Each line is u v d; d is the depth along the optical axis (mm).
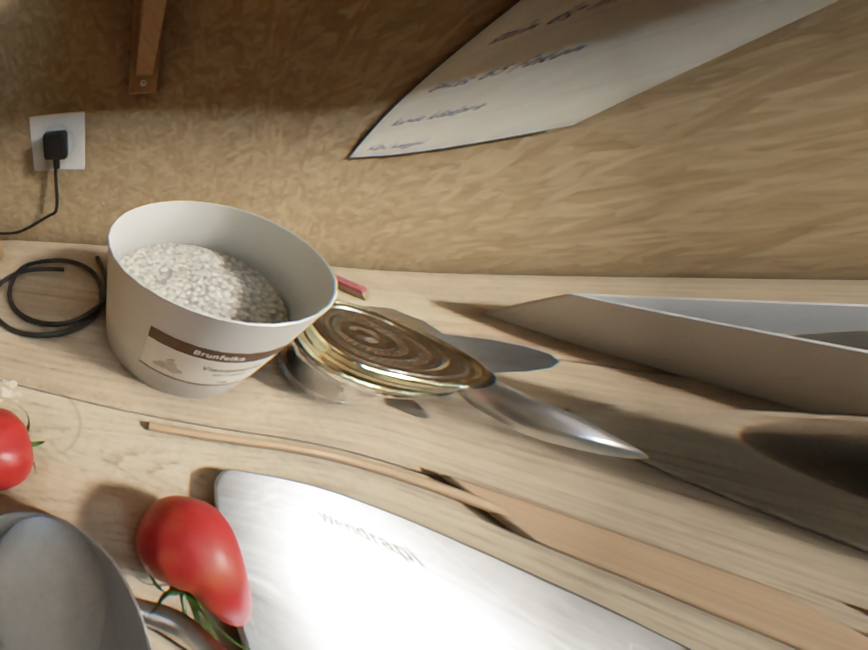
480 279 260
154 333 193
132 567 142
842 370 173
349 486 148
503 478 149
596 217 228
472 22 178
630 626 114
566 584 127
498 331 215
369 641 106
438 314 233
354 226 274
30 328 328
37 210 449
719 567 135
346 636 106
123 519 166
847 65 183
